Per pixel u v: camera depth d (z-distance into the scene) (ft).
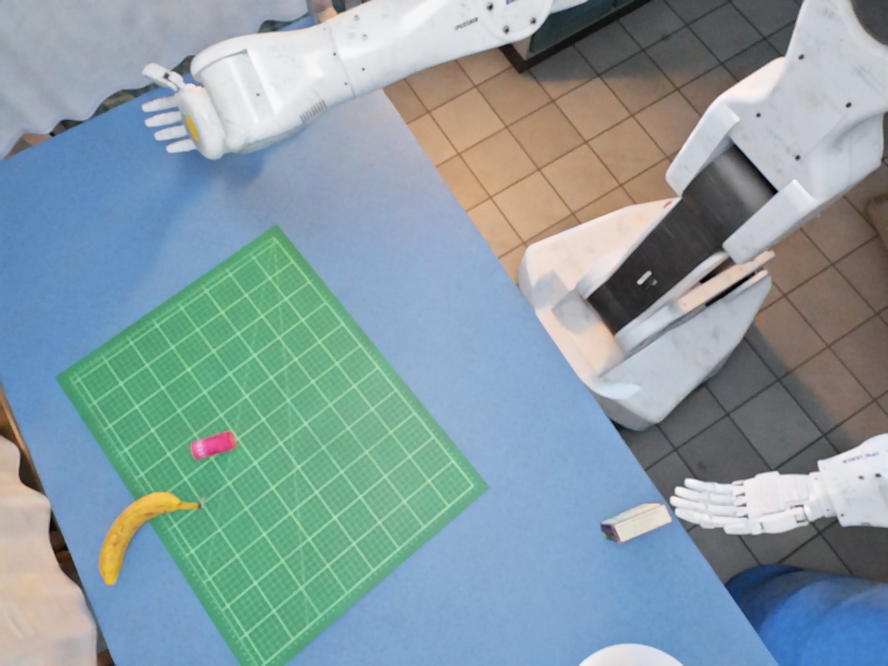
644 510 2.793
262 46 1.911
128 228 3.446
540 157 6.565
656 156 6.559
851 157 2.378
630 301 4.027
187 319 3.281
